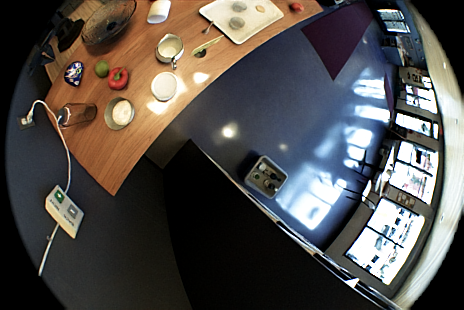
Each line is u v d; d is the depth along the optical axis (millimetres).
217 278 374
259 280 307
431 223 1003
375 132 3091
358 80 2357
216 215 575
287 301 224
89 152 449
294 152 2020
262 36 604
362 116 2612
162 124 556
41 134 218
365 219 2986
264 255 355
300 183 2208
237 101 1584
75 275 104
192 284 397
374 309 69
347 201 3104
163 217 772
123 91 462
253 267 345
